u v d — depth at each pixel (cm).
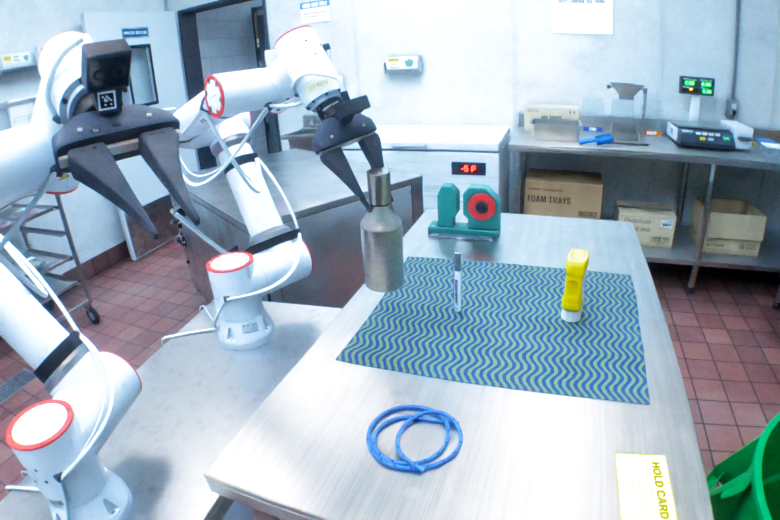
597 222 140.9
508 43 301.2
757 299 243.2
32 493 65.3
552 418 66.8
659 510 48.1
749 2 230.9
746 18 235.9
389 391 76.3
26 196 45.7
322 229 183.4
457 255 93.0
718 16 243.0
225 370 102.1
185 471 73.9
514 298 101.5
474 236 135.2
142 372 101.4
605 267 112.0
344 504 55.2
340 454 63.6
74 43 37.0
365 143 80.7
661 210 271.2
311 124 368.9
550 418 66.9
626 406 66.9
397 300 104.4
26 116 261.5
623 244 124.1
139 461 75.4
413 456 62.5
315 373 81.8
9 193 38.7
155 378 99.3
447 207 136.3
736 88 256.4
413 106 343.1
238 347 109.1
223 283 103.9
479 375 78.2
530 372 77.6
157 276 334.8
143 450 78.1
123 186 33.3
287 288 180.0
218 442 80.9
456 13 304.4
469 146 270.5
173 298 300.3
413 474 59.4
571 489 54.0
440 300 103.2
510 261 119.4
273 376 99.7
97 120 37.1
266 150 564.5
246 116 117.6
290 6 341.6
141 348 244.6
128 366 74.2
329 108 77.4
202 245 223.8
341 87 72.9
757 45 239.8
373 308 102.1
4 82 248.3
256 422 70.3
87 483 57.9
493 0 292.2
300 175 225.3
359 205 192.1
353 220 192.2
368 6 322.5
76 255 254.1
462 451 62.7
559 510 51.3
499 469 58.9
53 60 41.2
